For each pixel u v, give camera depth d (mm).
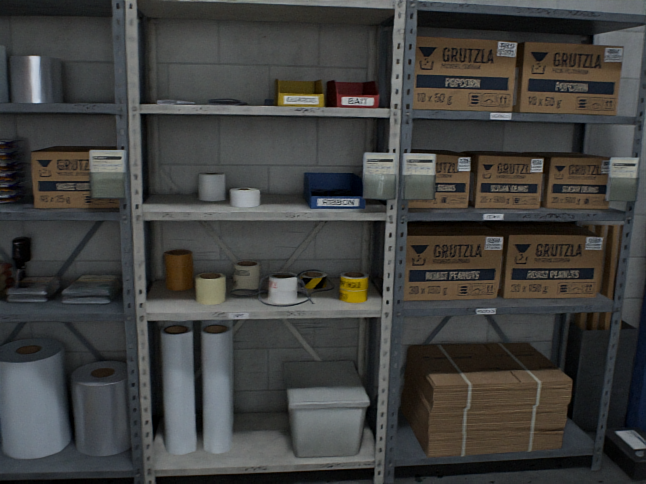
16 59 2147
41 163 2152
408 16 2114
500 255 2448
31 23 2395
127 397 2459
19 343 2497
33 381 2342
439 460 2492
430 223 2637
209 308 2296
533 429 2519
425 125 2657
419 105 2288
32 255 2582
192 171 2586
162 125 2534
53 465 2361
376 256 2745
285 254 2704
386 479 2476
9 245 2562
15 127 2469
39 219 2119
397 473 2552
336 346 2820
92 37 2433
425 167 2220
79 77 2458
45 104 2044
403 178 2211
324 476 2522
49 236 2574
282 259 2707
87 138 2510
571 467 2606
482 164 2362
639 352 2828
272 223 2670
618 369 2854
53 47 2423
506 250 2460
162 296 2425
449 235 2407
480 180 2373
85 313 2206
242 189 2341
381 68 2578
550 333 2930
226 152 2586
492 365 2633
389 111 2179
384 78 2588
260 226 2667
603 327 2884
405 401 2813
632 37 2679
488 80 2290
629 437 2667
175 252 2557
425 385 2543
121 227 2152
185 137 2554
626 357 2846
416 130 2657
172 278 2492
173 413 2428
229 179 2610
